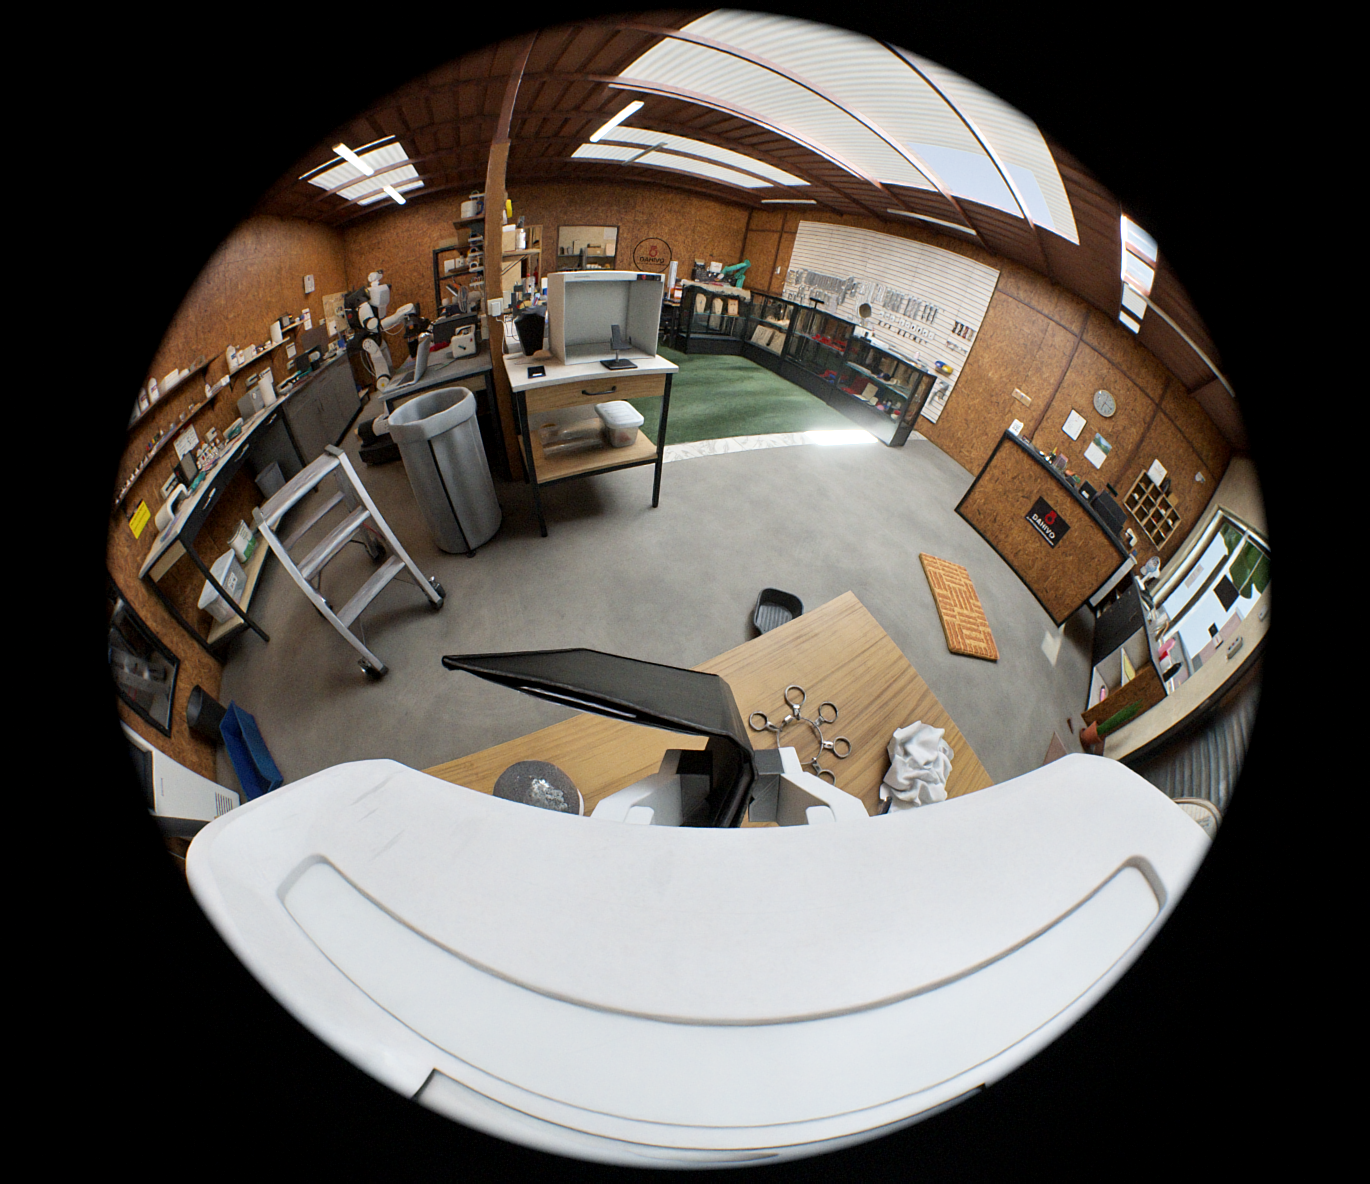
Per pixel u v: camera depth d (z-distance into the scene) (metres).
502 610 1.356
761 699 0.331
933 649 1.533
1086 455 1.893
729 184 2.691
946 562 1.972
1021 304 1.750
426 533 1.565
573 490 1.914
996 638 1.652
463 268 1.244
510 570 1.494
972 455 3.315
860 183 1.646
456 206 2.139
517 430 1.621
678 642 1.388
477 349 1.546
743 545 1.800
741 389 3.455
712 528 1.851
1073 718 1.299
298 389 1.216
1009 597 1.943
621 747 0.284
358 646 0.919
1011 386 2.445
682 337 4.099
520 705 1.124
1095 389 1.455
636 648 1.344
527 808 0.057
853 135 0.791
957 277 2.227
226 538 0.851
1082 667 1.607
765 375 4.021
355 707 0.940
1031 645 1.665
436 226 2.246
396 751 0.897
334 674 0.987
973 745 1.196
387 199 1.145
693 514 1.905
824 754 0.300
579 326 1.366
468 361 1.371
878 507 2.296
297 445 1.338
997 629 1.704
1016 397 2.444
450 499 1.253
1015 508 2.023
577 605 1.430
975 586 1.933
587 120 0.936
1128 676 1.049
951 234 1.842
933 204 1.362
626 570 1.587
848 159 1.239
